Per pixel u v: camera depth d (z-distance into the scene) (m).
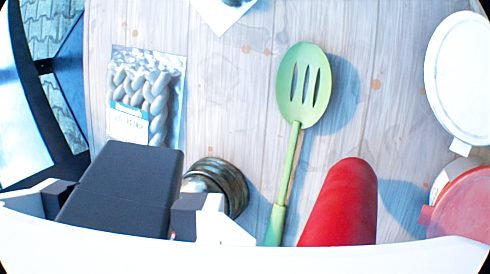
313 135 0.352
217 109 0.396
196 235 0.087
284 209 0.379
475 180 0.217
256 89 0.366
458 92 0.209
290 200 0.388
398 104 0.302
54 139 0.529
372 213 0.204
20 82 0.510
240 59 0.364
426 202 0.313
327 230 0.173
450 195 0.231
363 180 0.240
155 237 0.083
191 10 0.372
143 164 0.116
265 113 0.370
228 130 0.398
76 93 1.148
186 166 0.444
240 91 0.376
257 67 0.358
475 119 0.206
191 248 0.050
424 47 0.273
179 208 0.087
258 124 0.378
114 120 0.441
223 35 0.364
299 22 0.323
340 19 0.303
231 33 0.359
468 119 0.210
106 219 0.084
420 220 0.251
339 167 0.270
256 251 0.050
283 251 0.051
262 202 0.406
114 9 0.424
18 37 0.527
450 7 0.244
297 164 0.370
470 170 0.222
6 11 0.524
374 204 0.219
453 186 0.229
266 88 0.361
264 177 0.394
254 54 0.355
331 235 0.167
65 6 1.335
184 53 0.394
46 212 0.089
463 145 0.218
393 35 0.284
